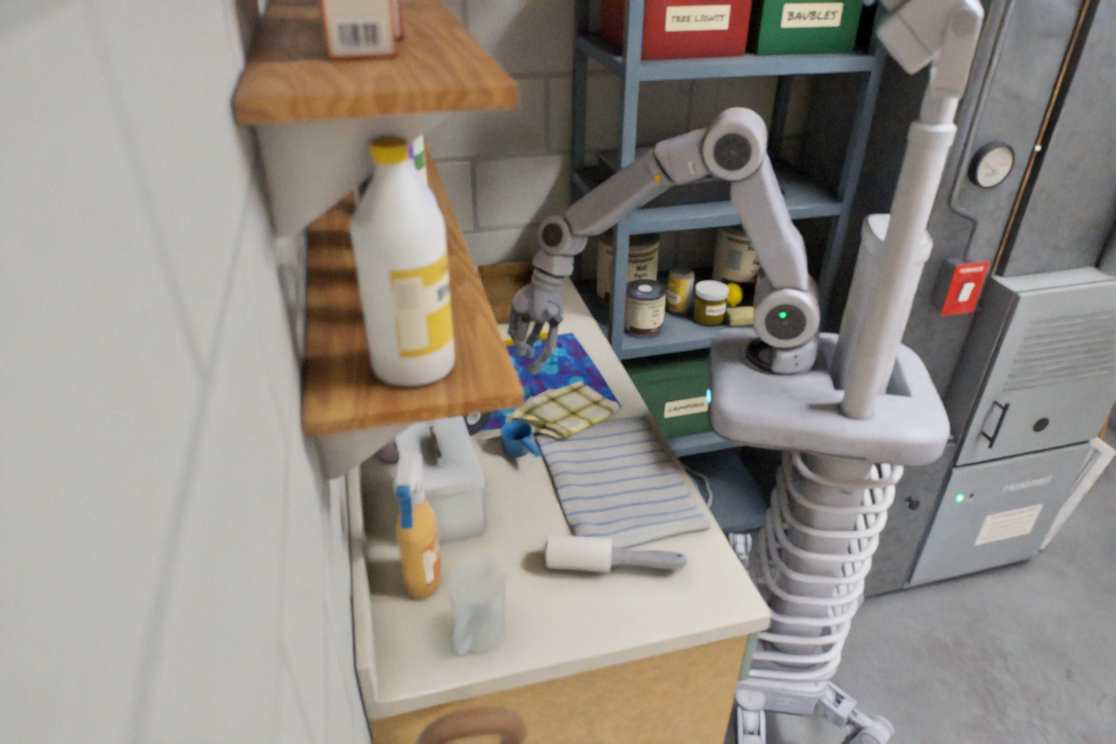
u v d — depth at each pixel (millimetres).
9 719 171
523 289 1440
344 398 811
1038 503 2223
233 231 543
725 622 1134
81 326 246
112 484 254
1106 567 2417
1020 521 2245
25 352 205
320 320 948
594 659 1089
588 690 1135
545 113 1961
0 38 217
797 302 1305
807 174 2035
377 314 781
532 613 1143
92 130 282
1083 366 1934
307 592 669
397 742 1080
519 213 2090
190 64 471
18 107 221
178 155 407
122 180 310
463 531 1258
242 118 606
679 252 2293
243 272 566
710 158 1223
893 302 1152
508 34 1833
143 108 350
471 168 1988
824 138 2014
